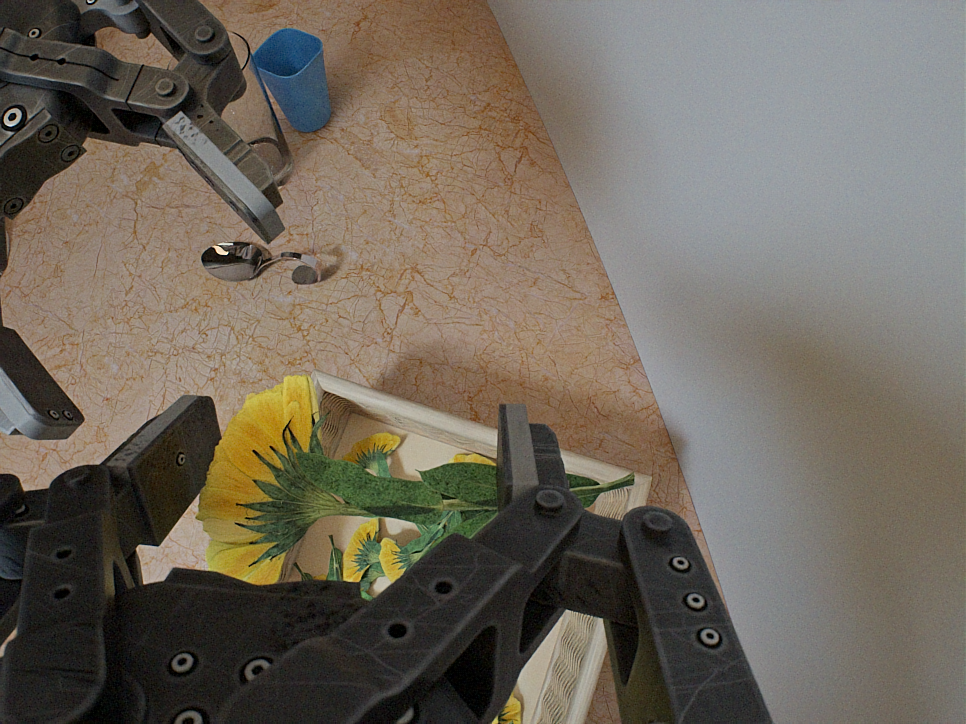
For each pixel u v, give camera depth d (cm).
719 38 26.1
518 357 50.1
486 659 7.5
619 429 48.3
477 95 59.2
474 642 7.5
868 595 25.2
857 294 22.3
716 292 34.3
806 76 21.2
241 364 49.3
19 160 12.2
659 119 34.9
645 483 35.6
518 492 10.0
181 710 5.3
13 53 11.2
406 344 50.2
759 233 28.2
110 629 5.8
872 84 18.0
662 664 6.1
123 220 53.8
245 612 6.8
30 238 53.1
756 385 32.4
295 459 12.6
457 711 5.7
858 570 25.8
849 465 25.3
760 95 24.6
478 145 57.1
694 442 43.2
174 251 52.7
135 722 5.0
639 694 6.8
